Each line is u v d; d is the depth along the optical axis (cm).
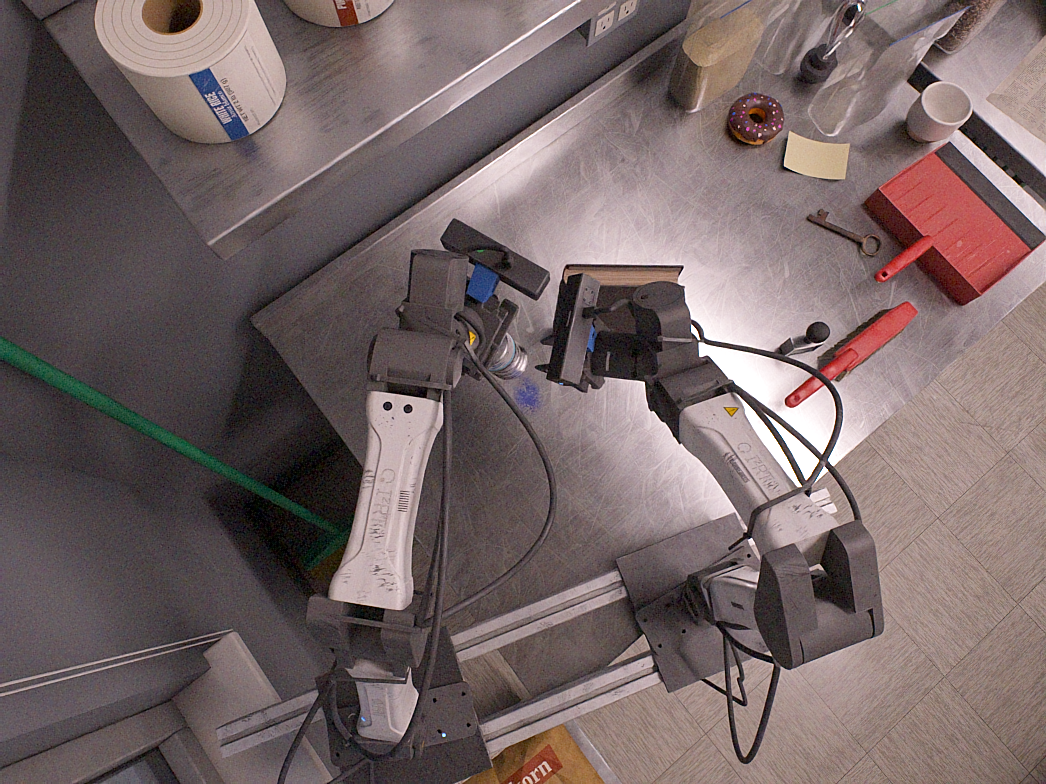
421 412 58.0
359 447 106.4
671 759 176.5
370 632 60.4
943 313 113.5
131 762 93.4
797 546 57.0
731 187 119.0
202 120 47.9
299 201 51.4
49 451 102.7
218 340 108.7
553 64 108.3
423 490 104.9
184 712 106.5
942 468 196.9
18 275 72.8
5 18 52.4
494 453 106.5
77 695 77.0
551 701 93.8
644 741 177.5
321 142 50.8
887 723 179.4
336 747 90.5
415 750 81.5
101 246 77.1
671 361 74.0
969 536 192.1
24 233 69.0
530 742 143.1
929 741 178.5
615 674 94.8
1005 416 201.1
